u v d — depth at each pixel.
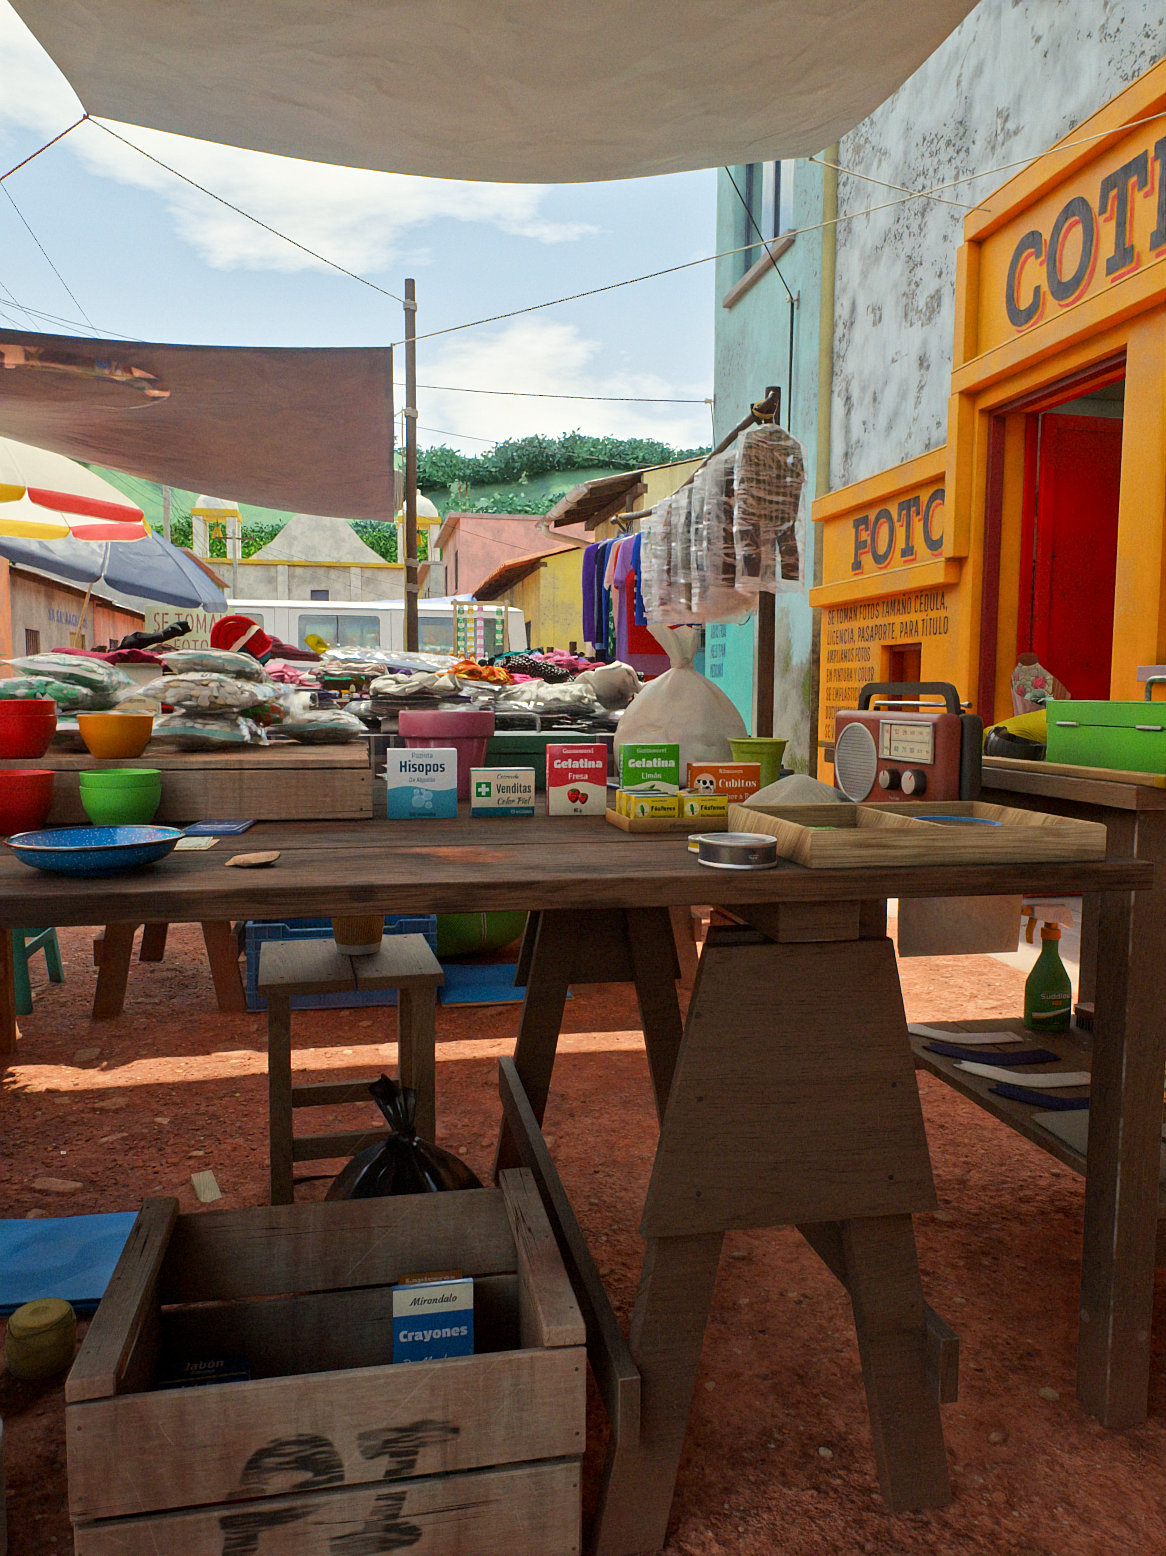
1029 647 4.804
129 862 0.879
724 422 7.243
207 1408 0.938
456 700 2.945
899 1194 1.058
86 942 3.587
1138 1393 1.241
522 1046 1.848
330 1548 0.971
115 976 2.764
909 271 4.951
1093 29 3.699
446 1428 0.983
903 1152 1.055
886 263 5.167
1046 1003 1.876
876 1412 1.098
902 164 5.007
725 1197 1.022
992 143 4.298
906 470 4.700
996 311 4.126
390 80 2.437
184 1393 0.935
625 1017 2.795
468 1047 2.549
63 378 3.359
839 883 0.938
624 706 3.202
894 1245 1.082
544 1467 1.007
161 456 4.565
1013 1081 1.628
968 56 4.456
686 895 0.911
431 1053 1.666
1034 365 3.897
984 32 4.339
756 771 1.394
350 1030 2.679
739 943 1.011
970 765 1.232
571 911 1.845
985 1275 1.569
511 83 2.397
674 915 3.047
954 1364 1.077
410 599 4.330
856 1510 1.112
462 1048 2.541
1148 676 3.293
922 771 1.247
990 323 4.166
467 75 2.379
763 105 2.646
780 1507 1.116
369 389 3.907
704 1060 1.006
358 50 2.303
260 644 2.978
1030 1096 1.567
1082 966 1.989
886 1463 1.102
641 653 4.734
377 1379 0.966
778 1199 1.033
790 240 6.053
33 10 2.195
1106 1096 1.229
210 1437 0.941
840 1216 1.047
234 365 3.446
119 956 2.762
